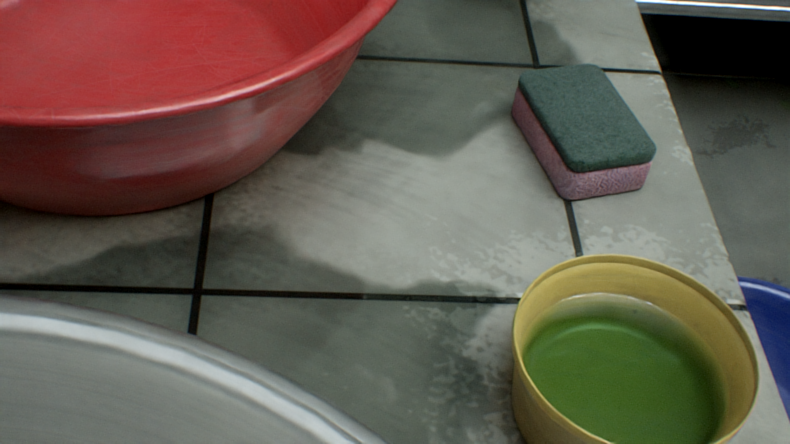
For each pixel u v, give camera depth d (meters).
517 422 0.453
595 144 0.553
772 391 0.483
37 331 0.314
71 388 0.323
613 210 0.561
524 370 0.415
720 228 1.172
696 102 1.338
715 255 0.544
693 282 0.461
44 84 0.587
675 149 0.604
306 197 0.545
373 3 0.481
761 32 1.472
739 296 0.525
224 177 0.512
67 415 0.329
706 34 1.455
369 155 0.574
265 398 0.303
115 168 0.450
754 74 1.396
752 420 0.470
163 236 0.516
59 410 0.329
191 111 0.415
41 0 0.644
